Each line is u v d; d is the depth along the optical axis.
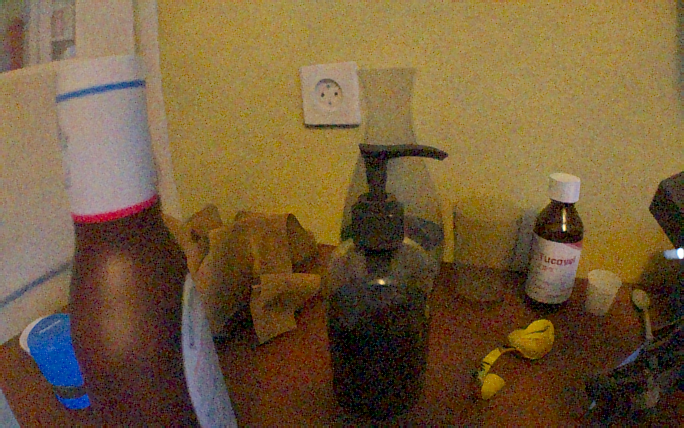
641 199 0.300
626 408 0.119
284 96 0.486
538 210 0.375
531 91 0.337
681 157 0.254
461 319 0.330
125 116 0.118
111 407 0.109
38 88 0.429
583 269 0.363
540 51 0.315
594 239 0.346
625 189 0.310
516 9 0.311
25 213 0.440
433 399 0.243
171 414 0.118
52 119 0.466
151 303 0.124
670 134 0.257
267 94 0.497
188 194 0.648
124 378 0.110
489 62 0.349
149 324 0.120
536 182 0.366
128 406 0.110
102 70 0.106
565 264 0.289
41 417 0.206
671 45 0.218
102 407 0.110
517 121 0.356
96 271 0.121
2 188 0.396
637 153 0.290
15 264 0.424
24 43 0.913
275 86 0.487
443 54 0.371
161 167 0.652
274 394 0.263
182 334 0.136
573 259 0.287
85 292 0.118
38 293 0.475
